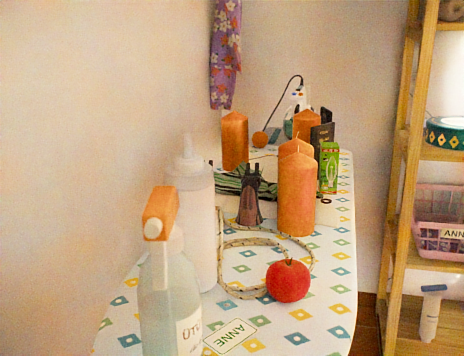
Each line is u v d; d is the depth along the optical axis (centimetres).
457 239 164.2
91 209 96.5
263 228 85.1
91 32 92.1
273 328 59.4
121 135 107.7
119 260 110.8
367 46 174.8
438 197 187.2
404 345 172.0
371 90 179.7
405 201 146.9
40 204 79.7
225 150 115.6
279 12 178.4
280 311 62.7
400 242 151.8
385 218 192.6
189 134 156.5
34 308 79.9
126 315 62.4
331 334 58.1
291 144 88.5
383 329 180.7
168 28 131.9
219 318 61.5
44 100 78.9
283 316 61.6
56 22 80.8
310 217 82.3
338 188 105.1
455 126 143.3
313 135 104.4
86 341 98.0
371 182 191.8
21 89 73.1
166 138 135.9
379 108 181.2
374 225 197.6
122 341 57.5
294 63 183.4
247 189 86.6
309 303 64.3
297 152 80.8
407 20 164.4
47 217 81.9
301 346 56.1
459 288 197.8
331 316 61.5
